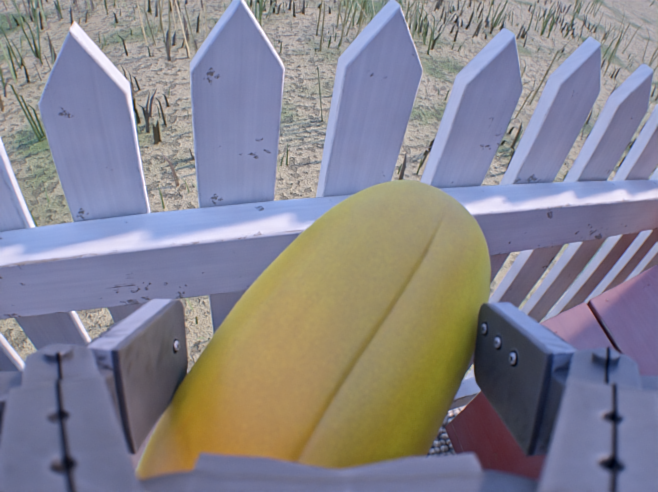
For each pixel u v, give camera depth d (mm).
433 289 102
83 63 233
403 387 89
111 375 70
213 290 369
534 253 570
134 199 324
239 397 84
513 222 421
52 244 298
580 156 461
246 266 357
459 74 338
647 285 354
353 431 82
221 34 250
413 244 108
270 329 93
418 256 106
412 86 319
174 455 81
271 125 312
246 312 100
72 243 302
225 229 334
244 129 308
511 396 84
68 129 262
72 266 300
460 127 363
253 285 111
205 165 322
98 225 318
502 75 331
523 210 411
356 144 348
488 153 397
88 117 261
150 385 84
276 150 331
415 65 305
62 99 245
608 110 408
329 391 85
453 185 418
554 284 672
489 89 339
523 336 81
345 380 87
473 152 391
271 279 105
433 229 114
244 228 338
